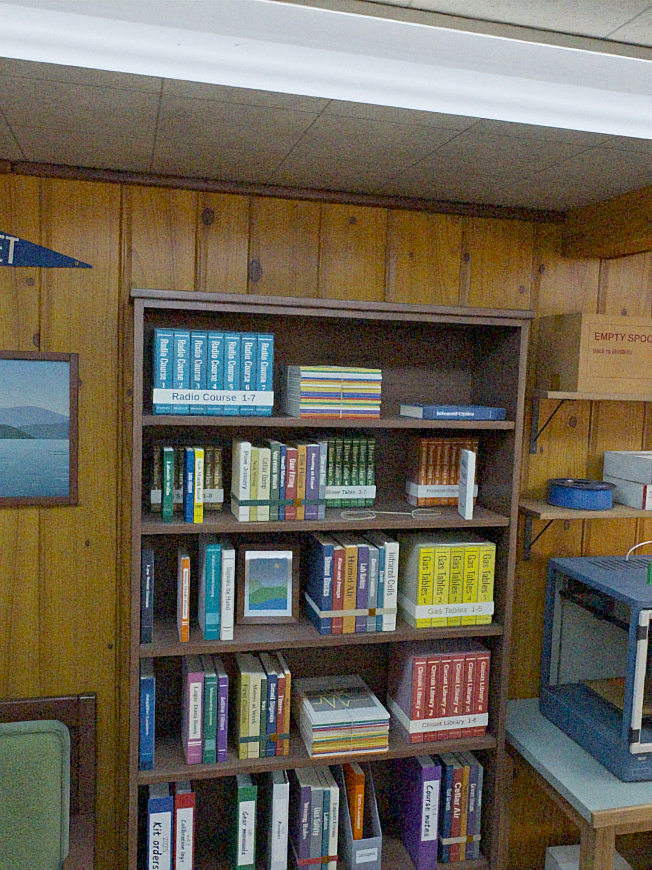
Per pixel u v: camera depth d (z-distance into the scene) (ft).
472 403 7.422
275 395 6.972
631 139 5.192
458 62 3.521
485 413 6.637
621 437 8.094
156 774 6.121
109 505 6.813
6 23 3.155
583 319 6.926
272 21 3.268
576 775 6.574
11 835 5.845
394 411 7.281
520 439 6.620
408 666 6.771
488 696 7.041
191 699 6.231
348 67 3.497
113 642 6.940
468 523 6.592
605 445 8.053
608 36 3.624
